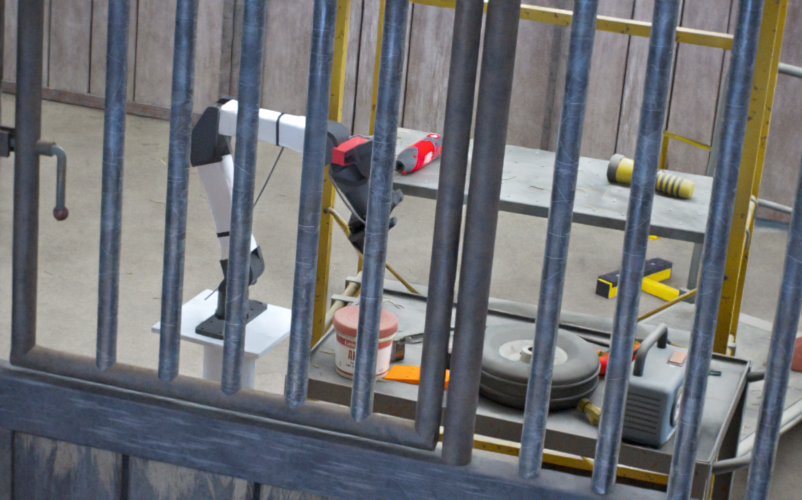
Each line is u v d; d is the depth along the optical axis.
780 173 7.026
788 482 5.266
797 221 2.250
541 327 2.372
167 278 2.480
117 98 2.421
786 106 6.944
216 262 6.351
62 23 7.628
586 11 2.235
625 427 3.679
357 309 3.890
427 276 6.399
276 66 7.457
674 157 7.110
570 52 2.257
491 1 2.258
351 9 7.311
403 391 3.822
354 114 7.451
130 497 2.592
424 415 2.446
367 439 2.501
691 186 4.320
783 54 6.888
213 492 2.555
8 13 7.676
